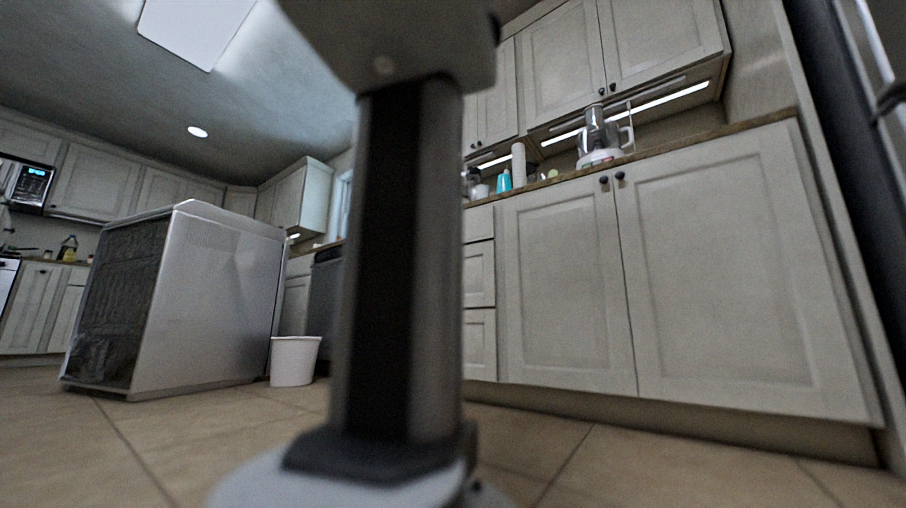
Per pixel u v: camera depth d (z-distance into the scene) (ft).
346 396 1.397
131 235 4.992
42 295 8.026
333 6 1.309
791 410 2.212
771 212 2.493
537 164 5.710
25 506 1.648
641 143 5.172
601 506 1.659
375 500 0.923
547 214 3.657
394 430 1.294
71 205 9.258
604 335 3.057
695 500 1.720
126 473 2.029
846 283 2.243
